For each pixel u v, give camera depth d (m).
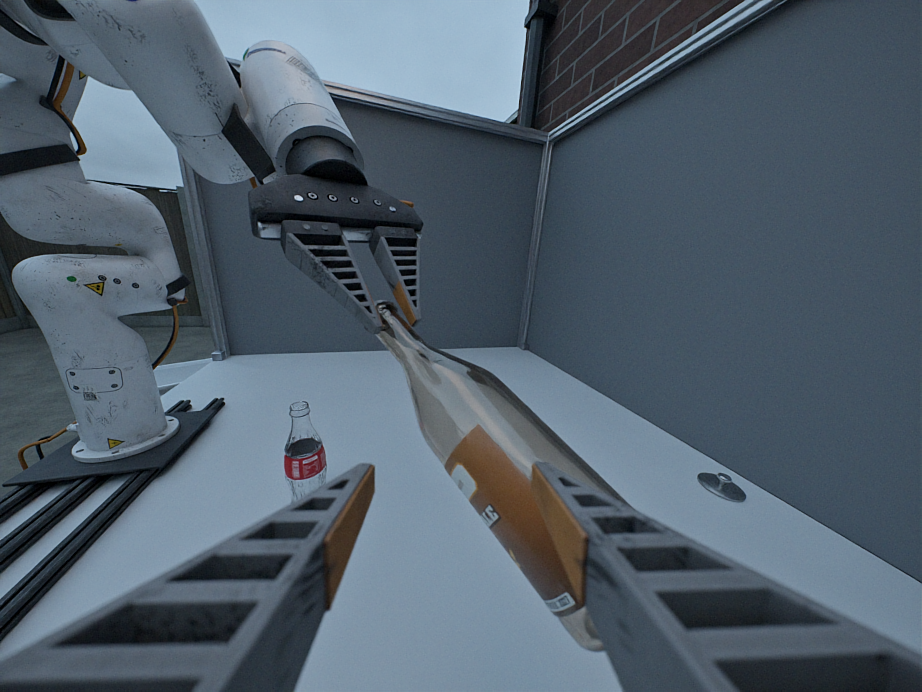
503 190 1.091
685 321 0.639
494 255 1.158
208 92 0.221
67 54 0.253
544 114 1.184
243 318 0.962
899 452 0.381
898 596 0.349
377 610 0.302
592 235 0.897
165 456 0.462
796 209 0.468
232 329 0.962
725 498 0.486
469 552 0.369
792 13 0.466
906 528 0.377
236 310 0.949
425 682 0.252
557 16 1.089
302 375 0.861
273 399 0.712
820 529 0.439
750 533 0.424
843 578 0.367
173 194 3.614
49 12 0.214
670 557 0.054
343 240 0.209
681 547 0.054
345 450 0.545
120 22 0.178
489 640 0.284
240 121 0.239
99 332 0.412
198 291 3.956
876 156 0.393
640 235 0.739
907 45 0.367
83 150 0.403
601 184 0.857
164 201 3.607
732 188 0.550
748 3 0.496
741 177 0.536
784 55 0.476
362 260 1.018
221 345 0.940
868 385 0.404
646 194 0.720
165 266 0.483
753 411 0.528
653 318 0.711
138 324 3.884
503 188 1.089
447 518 0.416
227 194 0.853
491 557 0.365
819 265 0.446
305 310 1.011
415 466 0.516
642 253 0.735
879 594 0.350
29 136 0.351
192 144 0.245
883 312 0.391
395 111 0.912
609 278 0.838
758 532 0.427
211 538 0.364
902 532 0.380
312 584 0.051
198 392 0.721
